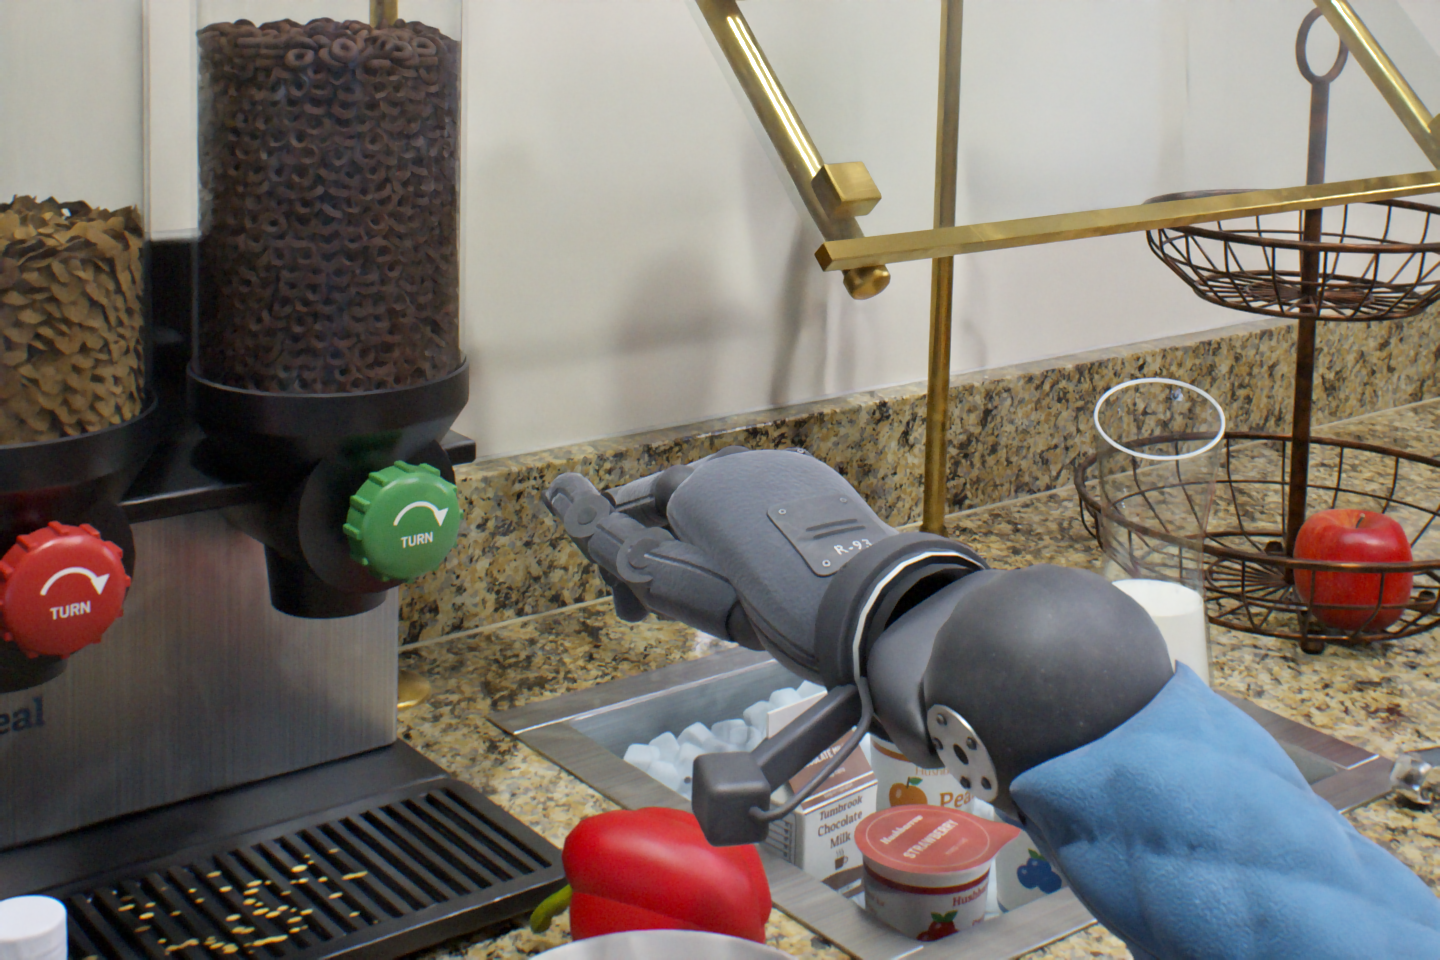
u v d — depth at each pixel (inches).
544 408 52.81
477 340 51.32
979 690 22.04
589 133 52.83
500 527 50.92
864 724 23.41
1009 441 62.39
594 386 53.75
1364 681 49.15
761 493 27.55
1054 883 40.09
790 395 58.12
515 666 48.59
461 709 46.00
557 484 29.33
